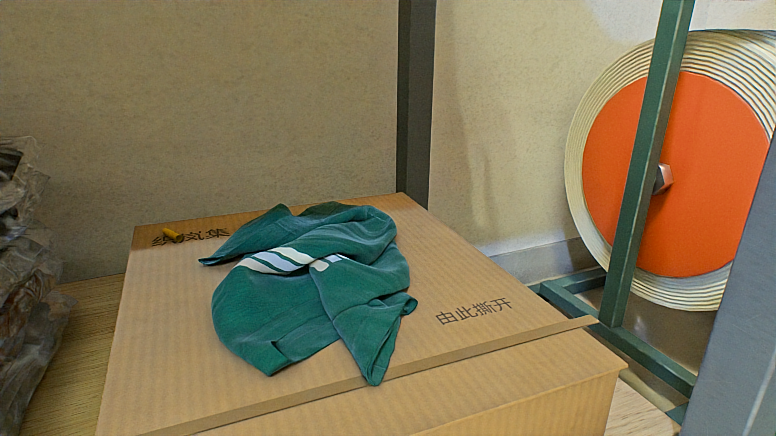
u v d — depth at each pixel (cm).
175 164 65.8
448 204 87.3
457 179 86.1
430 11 64.8
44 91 57.0
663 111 64.8
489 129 85.2
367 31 70.3
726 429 32.5
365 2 68.7
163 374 31.9
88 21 56.4
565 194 98.7
